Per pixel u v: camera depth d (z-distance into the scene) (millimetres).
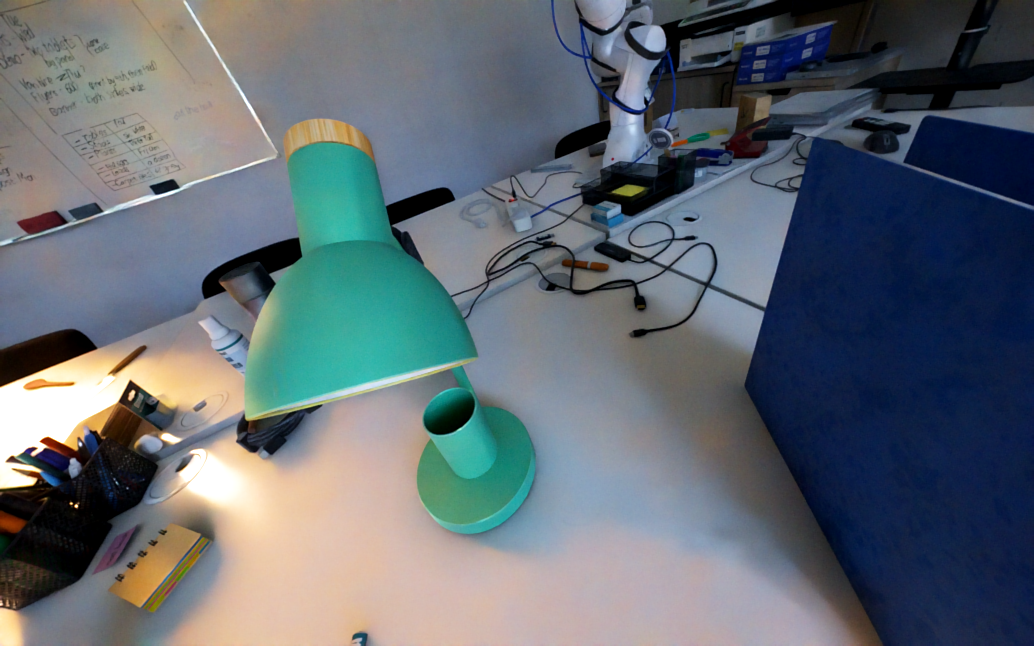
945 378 188
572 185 1212
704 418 431
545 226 997
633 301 650
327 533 427
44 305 1841
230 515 482
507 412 476
